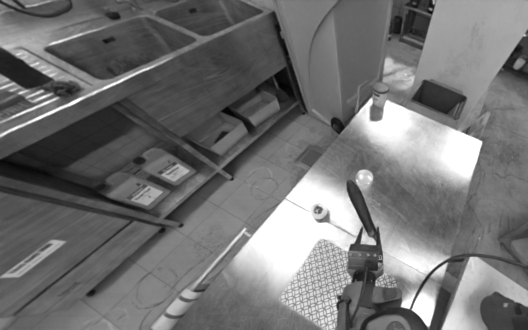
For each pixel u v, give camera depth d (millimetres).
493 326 689
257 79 1376
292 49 1409
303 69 1532
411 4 2694
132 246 1169
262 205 1529
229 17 1412
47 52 844
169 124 1037
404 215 694
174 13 1166
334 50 1221
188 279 1239
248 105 1730
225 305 509
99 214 968
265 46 1318
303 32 1241
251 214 1485
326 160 768
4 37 823
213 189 1544
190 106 1085
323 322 513
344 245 619
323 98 1701
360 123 889
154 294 1182
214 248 1342
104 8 975
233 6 1335
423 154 844
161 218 1228
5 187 737
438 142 891
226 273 543
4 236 750
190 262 1285
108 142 1239
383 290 340
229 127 1611
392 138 868
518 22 1247
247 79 1310
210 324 487
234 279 539
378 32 1499
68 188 1047
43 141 1027
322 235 626
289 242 603
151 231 1227
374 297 324
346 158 784
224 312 501
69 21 935
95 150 1205
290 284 546
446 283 1276
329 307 531
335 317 522
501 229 1681
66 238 903
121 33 1027
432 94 1642
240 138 1557
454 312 734
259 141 1821
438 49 1586
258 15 1208
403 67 2724
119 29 1015
